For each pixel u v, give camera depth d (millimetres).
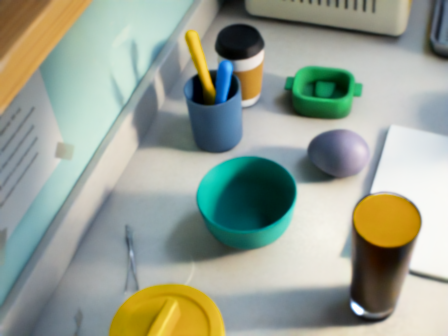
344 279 734
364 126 892
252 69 880
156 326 580
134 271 764
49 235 738
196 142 891
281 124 909
